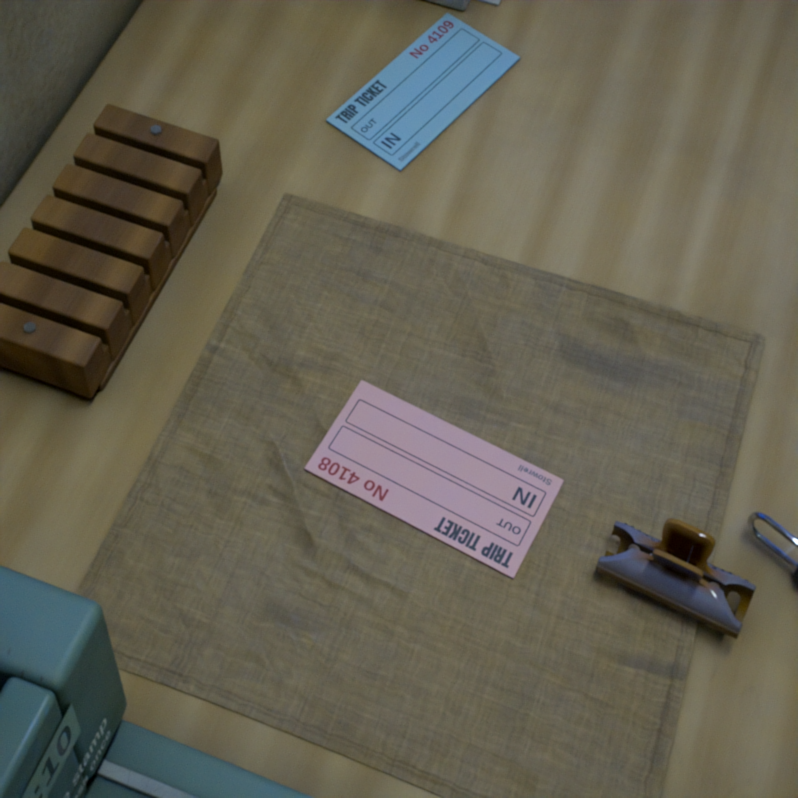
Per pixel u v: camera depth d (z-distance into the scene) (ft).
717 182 3.432
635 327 3.170
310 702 2.649
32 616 2.193
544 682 2.680
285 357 3.109
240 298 3.203
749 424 3.030
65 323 3.024
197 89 3.591
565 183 3.426
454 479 2.922
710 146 3.501
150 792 2.437
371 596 2.777
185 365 3.096
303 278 3.239
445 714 2.640
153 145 3.293
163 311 3.181
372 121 3.528
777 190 3.419
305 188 3.404
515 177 3.435
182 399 3.040
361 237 3.314
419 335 3.150
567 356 3.120
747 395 3.067
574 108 3.573
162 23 3.727
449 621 2.748
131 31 3.707
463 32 3.719
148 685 2.669
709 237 3.332
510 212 3.370
